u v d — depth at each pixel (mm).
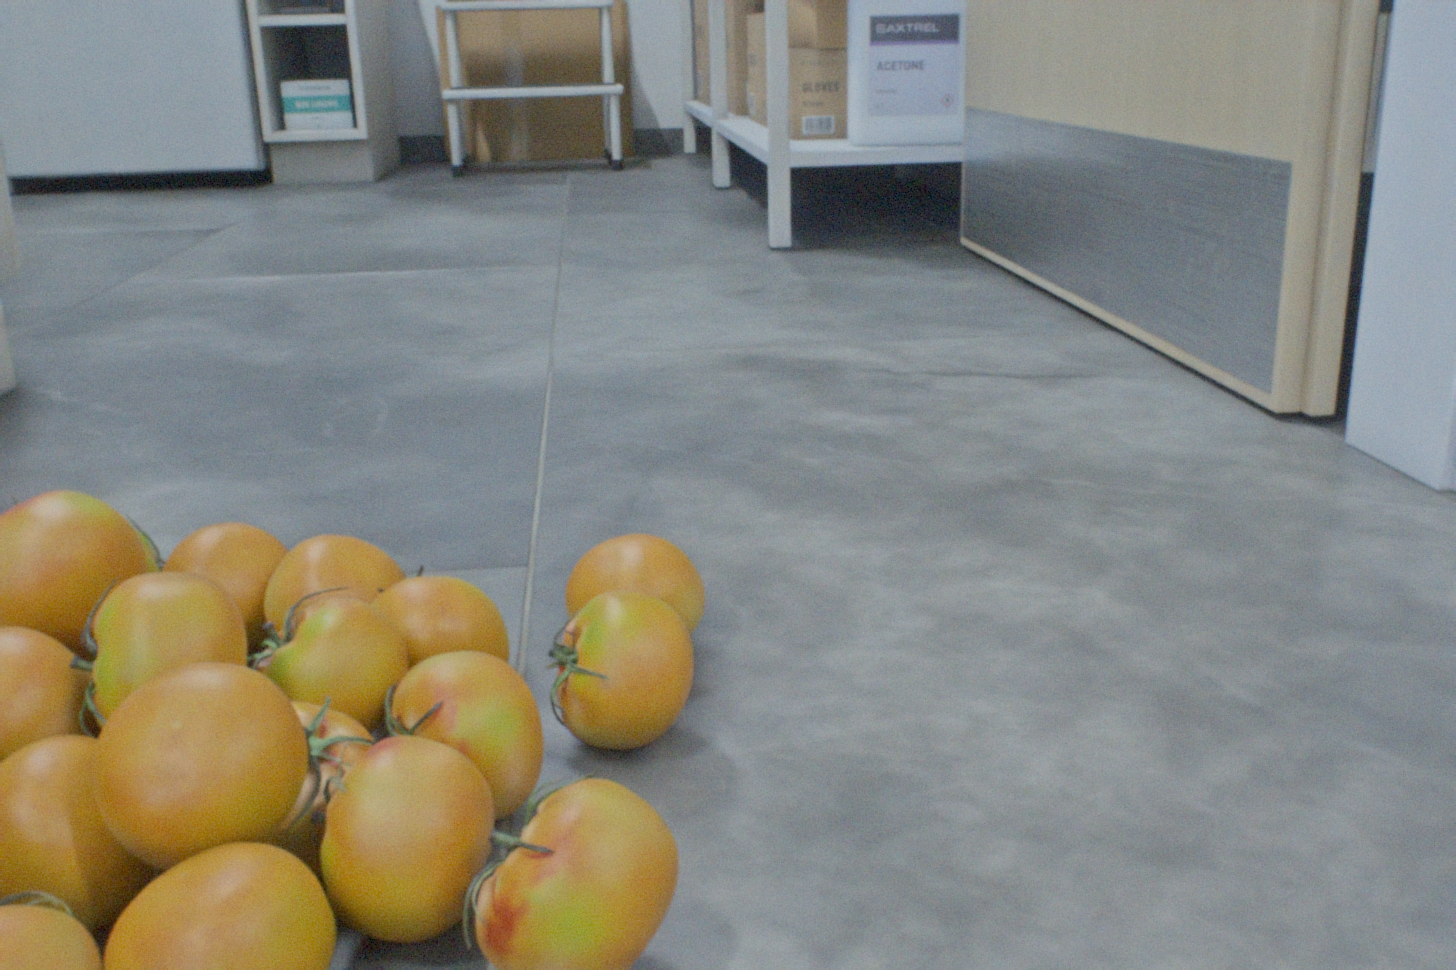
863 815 570
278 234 2400
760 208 2593
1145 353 1365
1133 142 1373
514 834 563
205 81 3129
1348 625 738
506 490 996
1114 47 1412
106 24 3074
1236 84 1152
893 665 705
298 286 1871
